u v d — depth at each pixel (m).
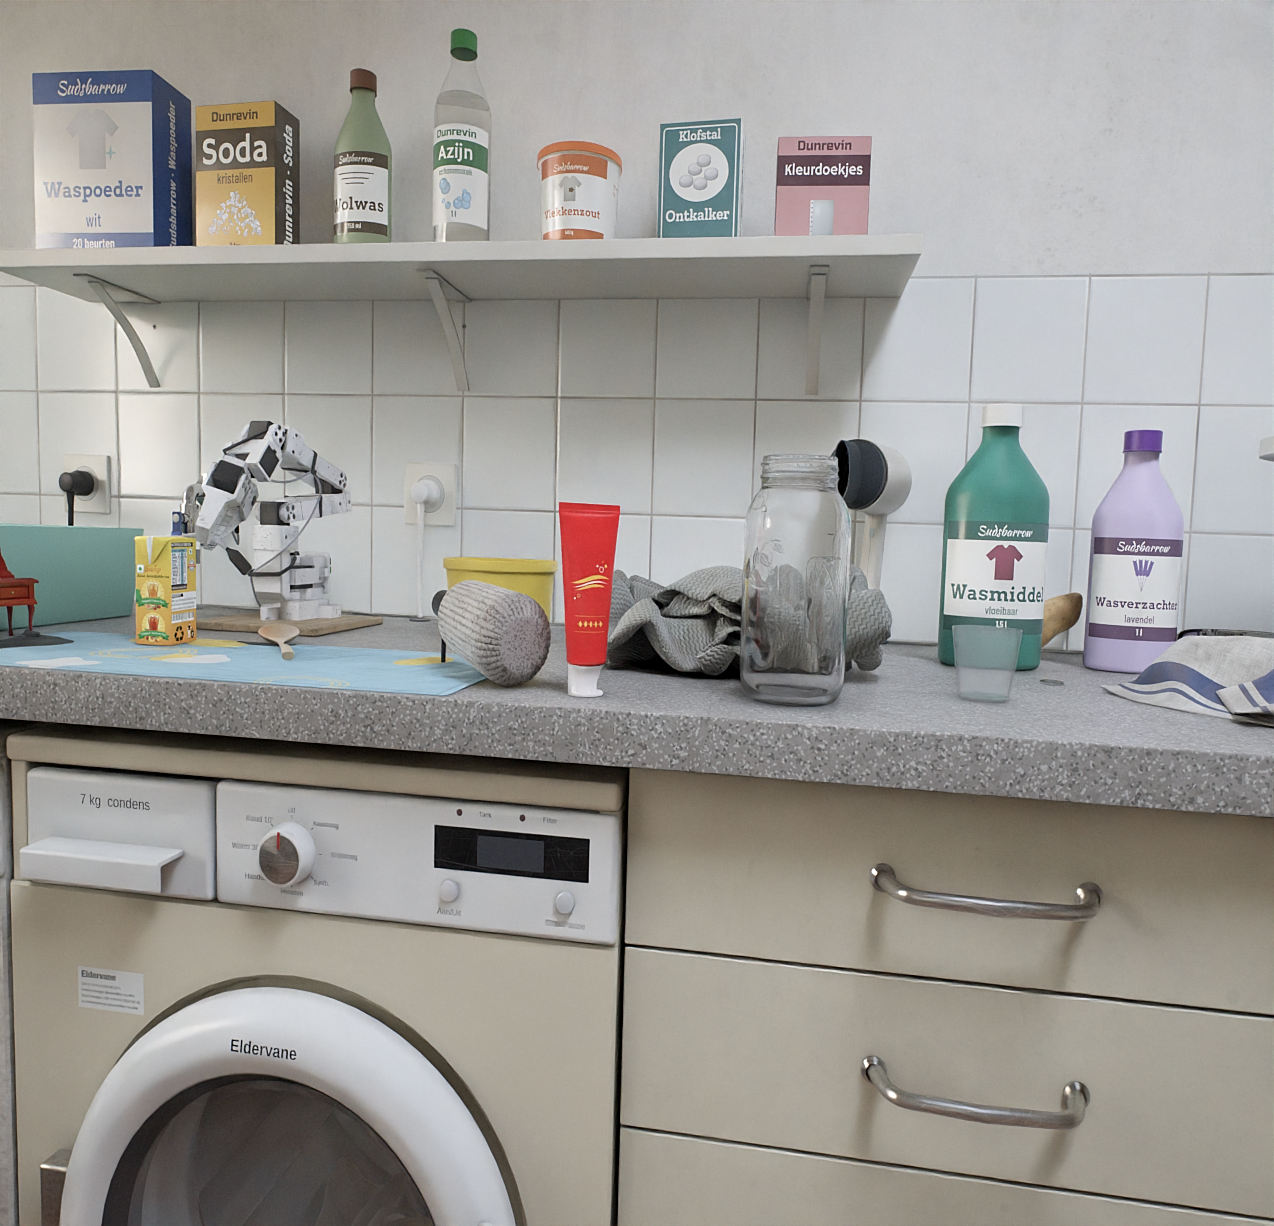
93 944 0.828
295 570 1.178
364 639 1.090
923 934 0.714
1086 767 0.647
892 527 1.253
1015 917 0.660
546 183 1.165
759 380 1.269
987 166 1.206
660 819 0.743
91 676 0.776
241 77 1.370
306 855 0.766
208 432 1.413
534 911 0.751
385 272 1.202
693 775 0.736
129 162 1.257
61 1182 0.816
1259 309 1.160
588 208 1.154
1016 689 0.886
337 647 1.002
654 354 1.291
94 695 0.776
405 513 1.361
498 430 1.336
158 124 1.262
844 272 1.127
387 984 0.782
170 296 1.374
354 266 1.180
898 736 0.668
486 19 1.303
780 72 1.241
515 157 1.309
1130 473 1.037
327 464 1.217
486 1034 0.770
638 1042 0.759
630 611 0.909
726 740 0.689
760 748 0.685
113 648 0.931
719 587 0.894
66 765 0.878
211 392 1.408
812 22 1.230
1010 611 1.011
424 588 1.372
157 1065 0.772
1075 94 1.183
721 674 0.912
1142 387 1.189
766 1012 0.739
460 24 1.309
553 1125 0.766
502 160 1.313
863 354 1.244
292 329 1.378
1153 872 0.683
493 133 1.312
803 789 0.722
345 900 0.779
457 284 1.247
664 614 0.931
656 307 1.286
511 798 0.750
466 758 0.802
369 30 1.332
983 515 1.010
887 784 0.671
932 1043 0.719
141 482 1.438
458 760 0.794
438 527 1.362
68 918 0.831
